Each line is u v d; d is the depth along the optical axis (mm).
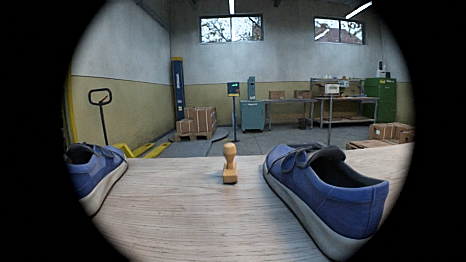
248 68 4734
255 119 4023
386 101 4242
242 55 4668
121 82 2495
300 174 215
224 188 295
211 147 3107
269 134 3942
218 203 252
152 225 201
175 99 4865
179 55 4644
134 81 2869
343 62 4719
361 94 4896
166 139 3793
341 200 139
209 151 2889
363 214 124
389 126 2607
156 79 3760
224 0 4384
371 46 4624
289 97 4894
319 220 164
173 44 4585
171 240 178
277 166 279
